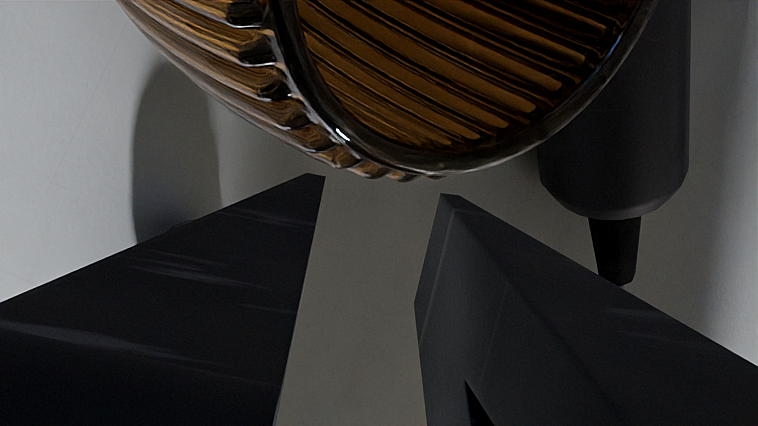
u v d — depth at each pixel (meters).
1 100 0.271
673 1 0.311
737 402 0.106
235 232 0.123
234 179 0.304
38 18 0.270
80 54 0.277
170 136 0.293
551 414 0.112
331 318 0.328
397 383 0.345
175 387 0.075
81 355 0.076
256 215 0.128
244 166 0.304
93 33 0.277
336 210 0.320
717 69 0.372
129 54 0.283
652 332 0.117
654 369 0.110
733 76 0.376
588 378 0.107
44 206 0.282
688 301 0.392
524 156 0.345
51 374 0.074
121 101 0.285
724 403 0.106
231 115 0.299
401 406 0.348
